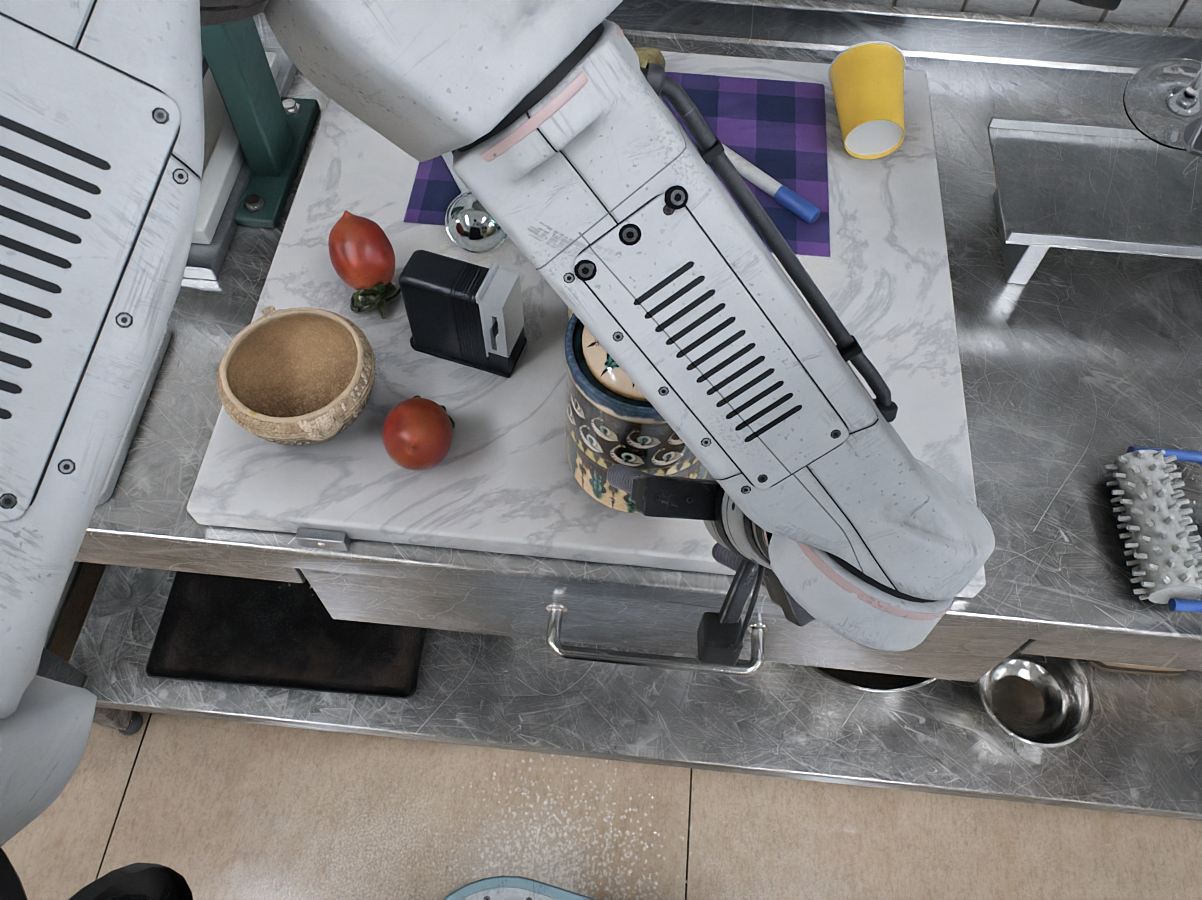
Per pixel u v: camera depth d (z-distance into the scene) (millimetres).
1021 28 1066
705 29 1106
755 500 408
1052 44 1080
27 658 259
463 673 1420
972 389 873
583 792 1546
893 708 1403
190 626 1446
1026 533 801
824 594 432
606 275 352
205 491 776
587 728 1382
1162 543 750
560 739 1374
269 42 1102
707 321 363
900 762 1364
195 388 862
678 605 823
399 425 733
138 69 254
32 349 249
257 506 770
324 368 819
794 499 409
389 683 1407
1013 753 1373
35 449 252
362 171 959
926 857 1505
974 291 931
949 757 1369
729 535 555
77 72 246
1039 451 841
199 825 1513
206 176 944
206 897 1461
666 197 336
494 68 305
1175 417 861
